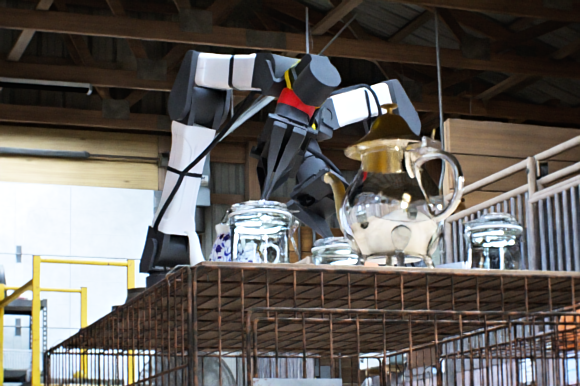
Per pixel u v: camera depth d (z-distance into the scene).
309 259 11.030
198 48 12.952
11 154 11.961
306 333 2.643
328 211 2.518
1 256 11.691
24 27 9.507
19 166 11.961
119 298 11.973
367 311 1.882
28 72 10.717
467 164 9.082
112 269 12.004
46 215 11.899
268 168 2.161
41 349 11.649
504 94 13.588
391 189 2.108
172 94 2.494
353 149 2.219
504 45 10.813
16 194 11.842
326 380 1.841
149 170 12.361
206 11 9.999
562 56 10.886
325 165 2.513
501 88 11.747
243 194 12.813
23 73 10.702
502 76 13.338
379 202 2.105
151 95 12.700
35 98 12.316
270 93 2.277
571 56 12.439
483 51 10.732
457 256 8.800
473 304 2.320
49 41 12.466
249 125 12.594
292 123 2.160
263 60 2.284
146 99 12.675
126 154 12.318
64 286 11.828
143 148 12.383
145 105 12.660
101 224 12.051
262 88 2.277
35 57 12.352
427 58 10.549
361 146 2.176
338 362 12.567
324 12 13.145
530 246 7.936
